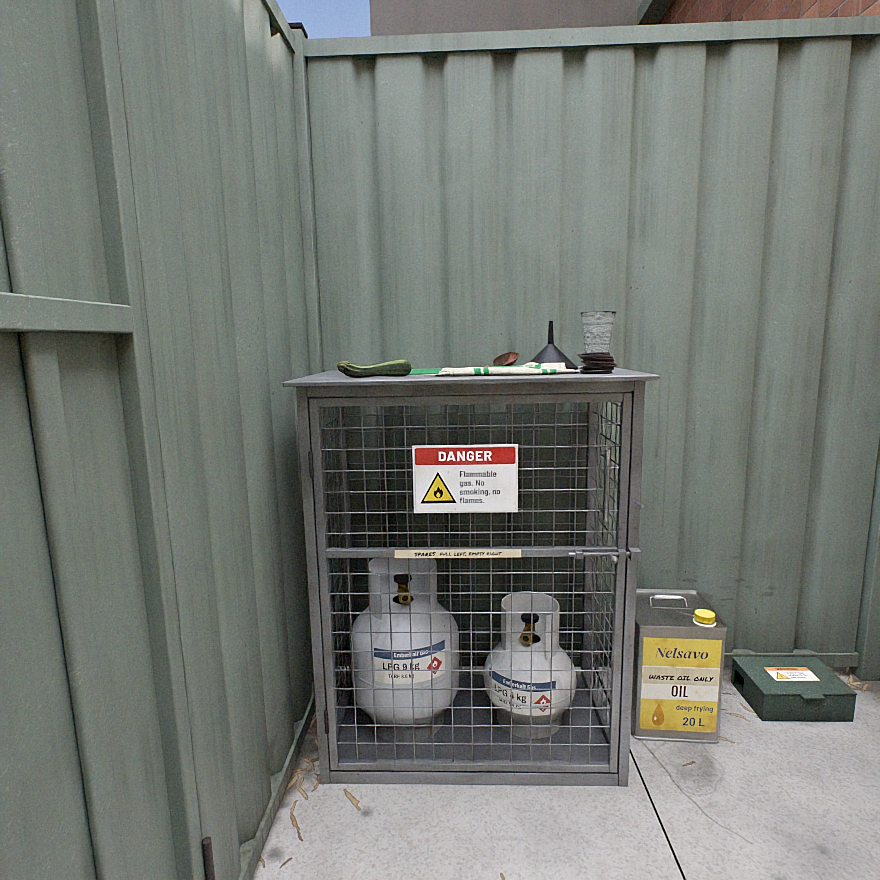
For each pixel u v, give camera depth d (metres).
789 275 1.650
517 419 1.751
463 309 1.699
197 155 0.976
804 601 1.843
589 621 1.789
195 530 0.949
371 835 1.295
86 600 0.644
